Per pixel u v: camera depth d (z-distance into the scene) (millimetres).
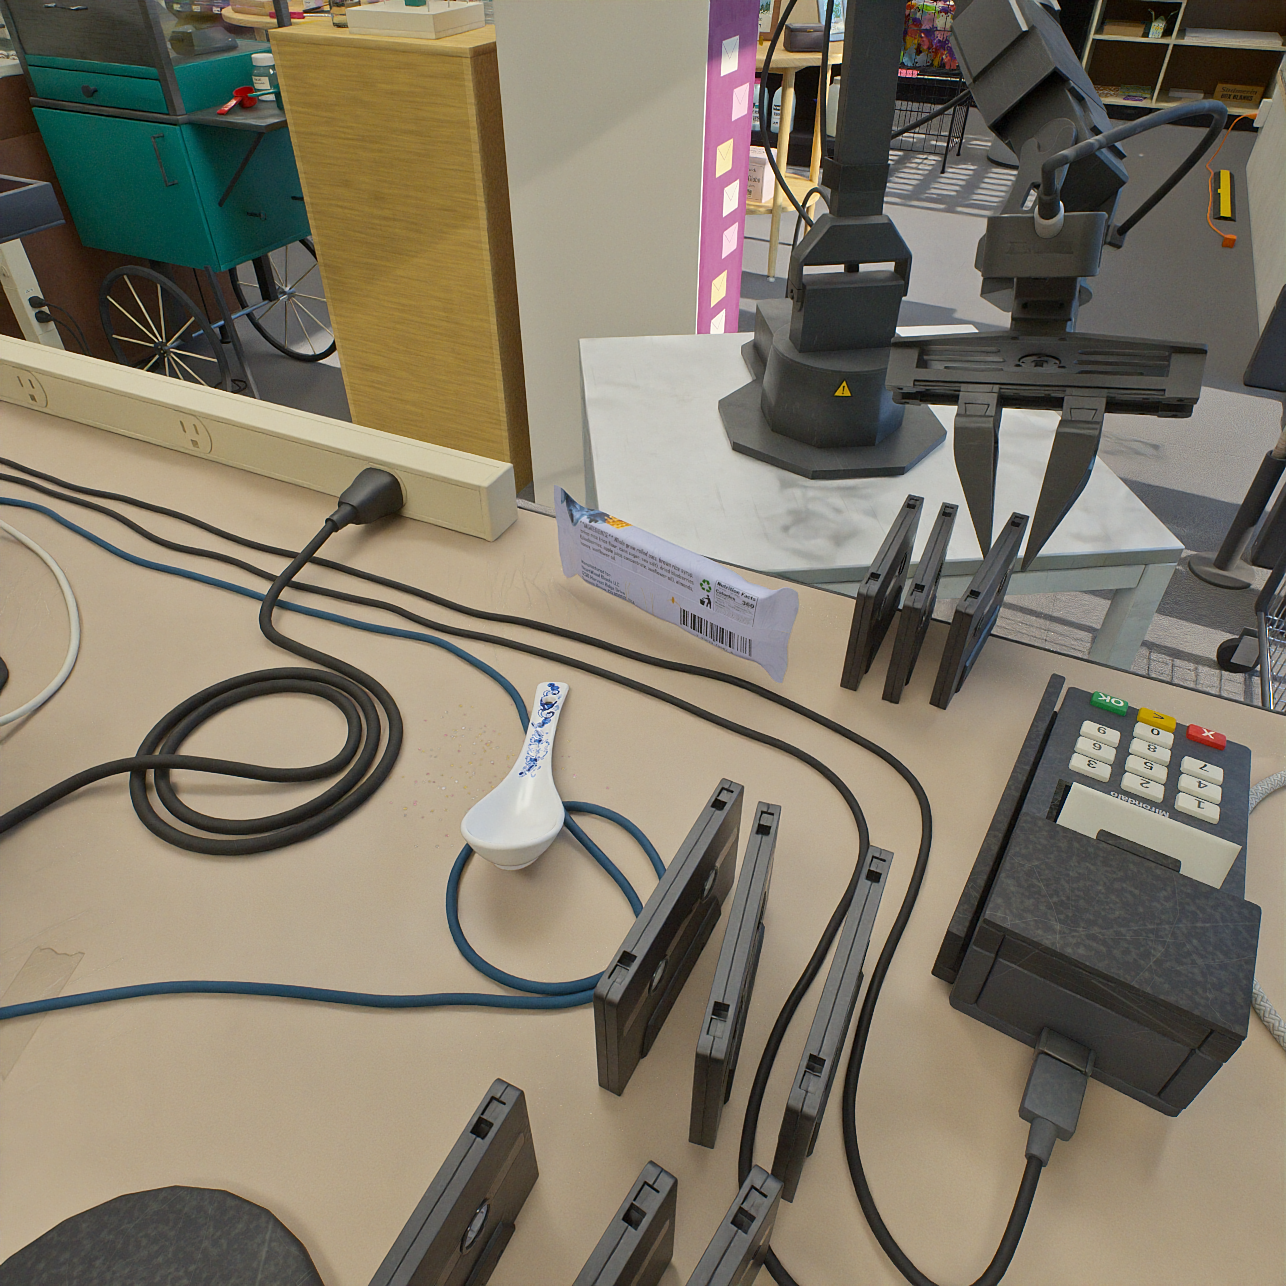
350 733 450
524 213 1891
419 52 1792
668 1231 265
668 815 420
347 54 1860
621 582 515
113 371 682
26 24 2139
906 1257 284
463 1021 345
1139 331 3225
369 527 599
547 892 388
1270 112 4646
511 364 2189
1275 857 404
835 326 821
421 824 415
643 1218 243
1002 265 400
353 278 2185
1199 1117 320
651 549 488
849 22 709
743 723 465
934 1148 312
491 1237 277
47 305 2398
